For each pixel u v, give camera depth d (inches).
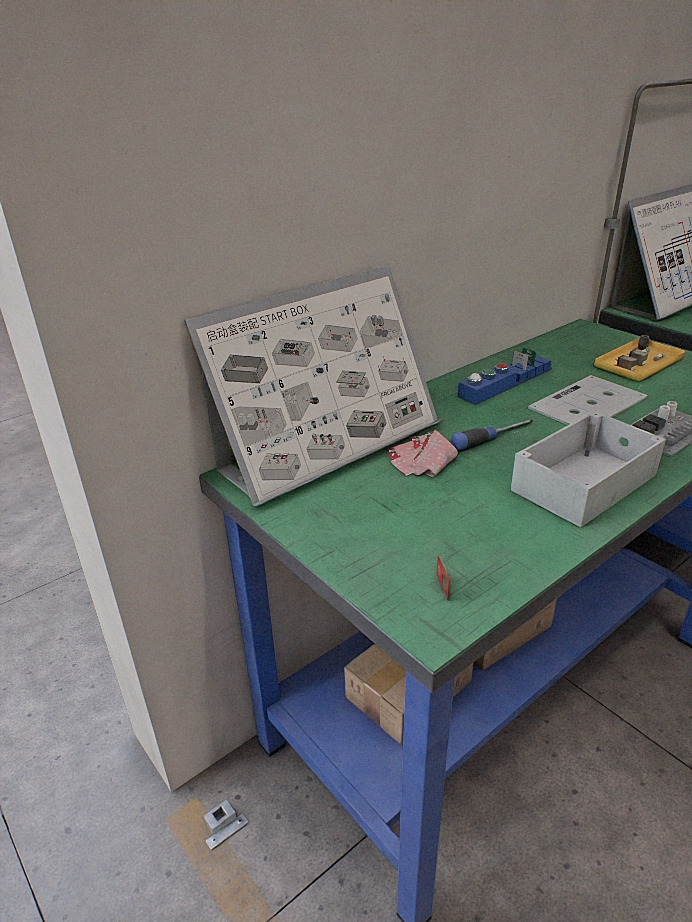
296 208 43.88
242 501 44.61
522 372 58.51
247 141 39.82
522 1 49.09
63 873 54.63
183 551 49.68
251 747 64.07
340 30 40.75
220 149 38.95
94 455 41.76
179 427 44.98
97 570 48.85
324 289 47.26
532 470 42.70
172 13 34.37
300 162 42.69
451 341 59.90
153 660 52.26
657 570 73.58
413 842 43.76
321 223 45.65
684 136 71.08
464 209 54.08
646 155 67.89
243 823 57.60
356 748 55.84
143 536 46.75
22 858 55.73
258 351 44.14
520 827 56.93
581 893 52.41
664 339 69.92
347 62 41.94
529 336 67.62
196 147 38.00
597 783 60.13
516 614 35.50
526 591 36.66
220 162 39.27
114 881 54.01
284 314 45.35
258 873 54.27
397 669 57.58
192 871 54.52
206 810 58.87
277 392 44.81
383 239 49.82
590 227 66.70
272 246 43.89
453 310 58.33
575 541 40.22
